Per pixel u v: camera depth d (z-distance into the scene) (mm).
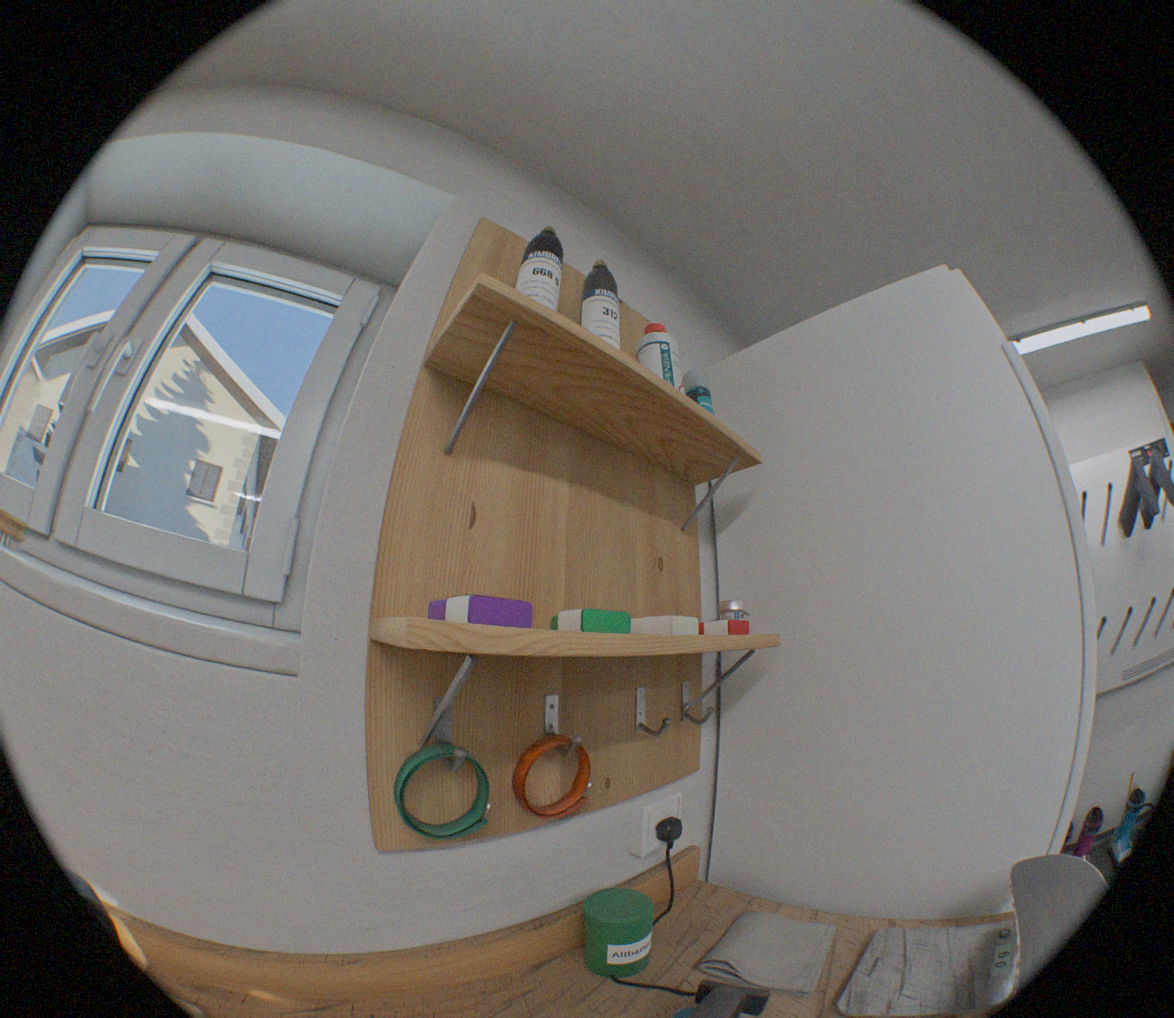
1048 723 185
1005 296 562
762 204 634
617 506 514
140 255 200
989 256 472
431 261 403
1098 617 517
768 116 396
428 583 328
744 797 506
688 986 207
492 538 382
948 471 375
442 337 322
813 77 257
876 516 458
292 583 441
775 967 204
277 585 409
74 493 169
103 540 214
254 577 388
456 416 379
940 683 336
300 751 226
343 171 339
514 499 409
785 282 862
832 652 471
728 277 885
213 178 210
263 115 175
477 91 374
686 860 453
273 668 233
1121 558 433
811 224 653
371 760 254
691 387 586
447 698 246
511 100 409
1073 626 190
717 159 538
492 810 310
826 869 355
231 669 205
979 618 312
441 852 275
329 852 207
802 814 424
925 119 214
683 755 505
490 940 247
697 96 387
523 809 330
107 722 97
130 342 227
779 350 625
